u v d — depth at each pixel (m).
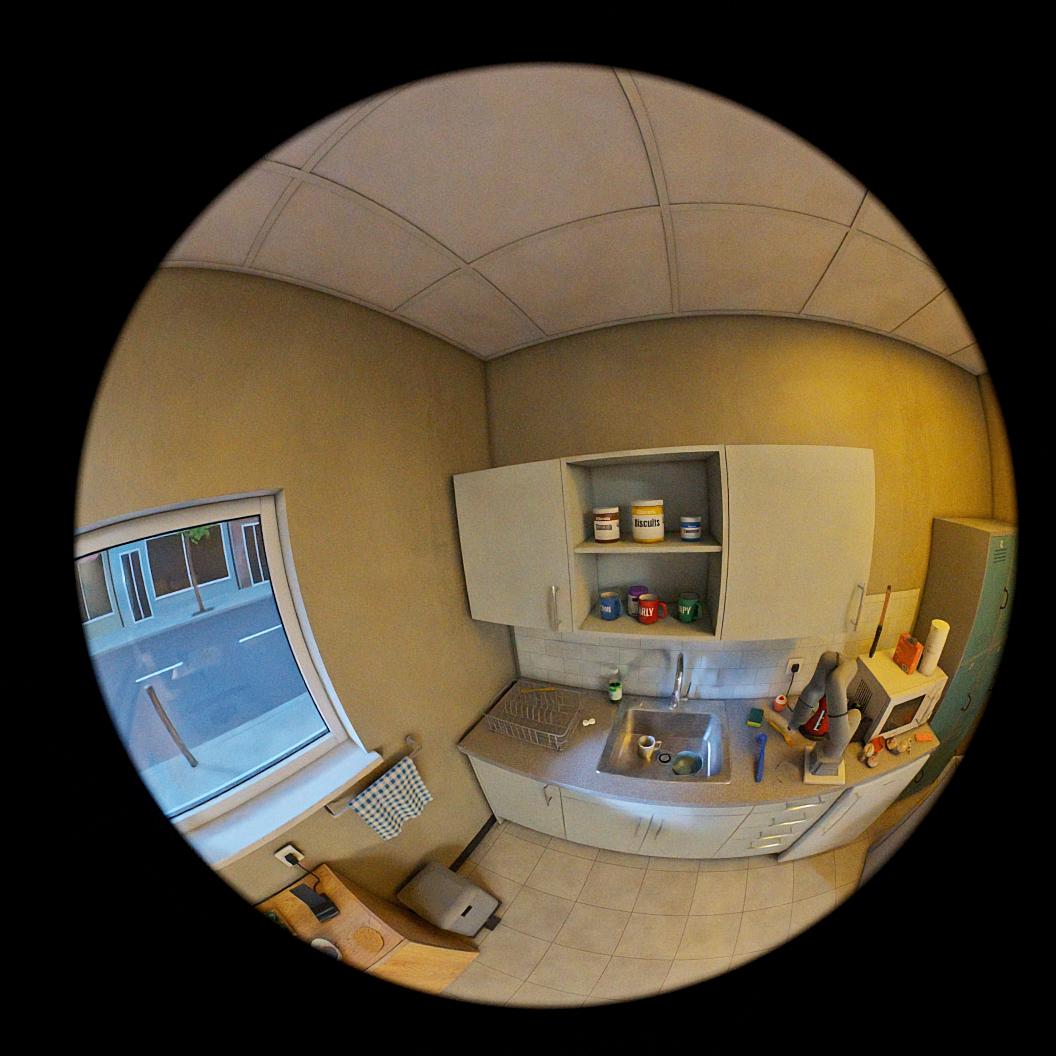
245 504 0.493
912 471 0.526
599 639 1.327
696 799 0.615
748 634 0.748
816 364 0.699
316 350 0.546
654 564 1.140
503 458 1.383
